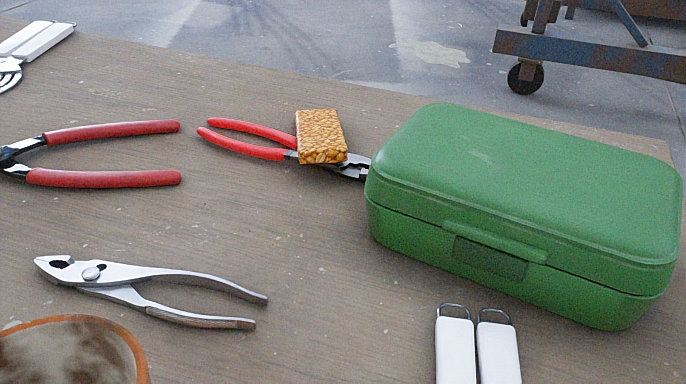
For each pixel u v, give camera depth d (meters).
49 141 0.503
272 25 2.924
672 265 0.331
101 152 0.513
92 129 0.521
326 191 0.481
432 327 0.363
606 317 0.356
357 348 0.347
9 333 0.228
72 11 2.921
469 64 2.629
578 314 0.366
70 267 0.378
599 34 3.054
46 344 0.240
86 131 0.518
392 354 0.344
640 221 0.346
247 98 0.617
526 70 2.309
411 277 0.400
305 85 0.652
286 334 0.353
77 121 0.556
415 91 2.360
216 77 0.657
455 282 0.398
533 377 0.336
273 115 0.588
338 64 2.553
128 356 0.233
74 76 0.638
